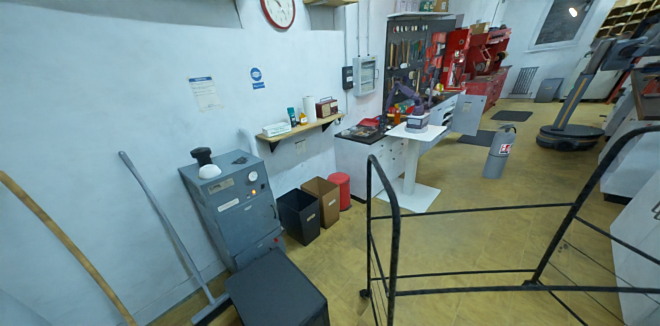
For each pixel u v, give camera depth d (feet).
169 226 4.911
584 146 11.558
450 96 12.777
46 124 3.869
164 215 4.849
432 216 8.242
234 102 5.623
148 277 5.447
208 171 4.504
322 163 8.699
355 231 7.813
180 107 4.880
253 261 5.290
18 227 4.028
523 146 12.804
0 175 3.725
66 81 3.874
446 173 10.845
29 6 3.579
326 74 7.561
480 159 11.848
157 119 4.677
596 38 17.474
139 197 4.847
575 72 18.054
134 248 5.075
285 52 6.257
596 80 17.679
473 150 12.844
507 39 18.381
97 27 3.940
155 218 5.156
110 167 4.431
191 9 4.633
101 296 4.989
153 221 5.148
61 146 4.012
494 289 3.129
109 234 4.726
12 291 4.236
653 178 6.200
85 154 4.192
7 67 3.580
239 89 5.626
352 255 6.924
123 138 4.430
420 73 12.398
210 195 4.531
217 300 5.652
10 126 3.705
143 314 5.609
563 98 18.851
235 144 5.934
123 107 4.321
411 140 8.254
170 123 4.836
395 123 9.206
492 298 5.654
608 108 16.793
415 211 8.469
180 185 5.295
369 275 5.291
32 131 3.816
